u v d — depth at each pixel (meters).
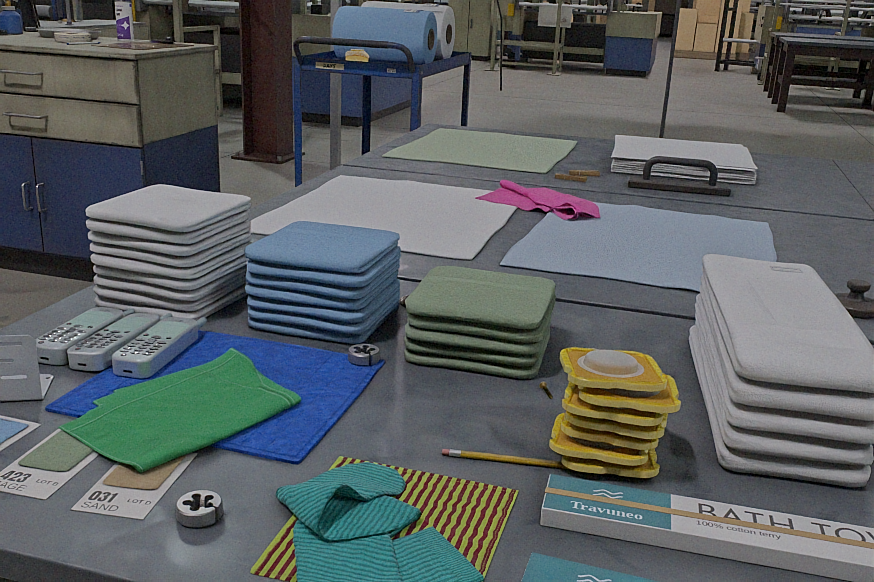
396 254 1.158
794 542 0.703
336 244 1.114
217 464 0.809
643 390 0.787
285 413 0.901
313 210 1.683
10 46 3.123
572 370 0.808
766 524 0.725
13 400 0.905
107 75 3.062
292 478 0.792
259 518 0.732
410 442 0.863
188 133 3.407
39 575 0.677
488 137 2.568
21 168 3.290
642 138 2.434
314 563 0.667
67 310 1.152
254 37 5.672
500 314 0.993
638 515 0.730
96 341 0.998
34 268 3.487
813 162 2.437
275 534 0.712
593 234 1.608
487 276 1.116
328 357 1.038
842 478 0.811
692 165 1.993
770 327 0.872
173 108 3.283
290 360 1.025
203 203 1.159
